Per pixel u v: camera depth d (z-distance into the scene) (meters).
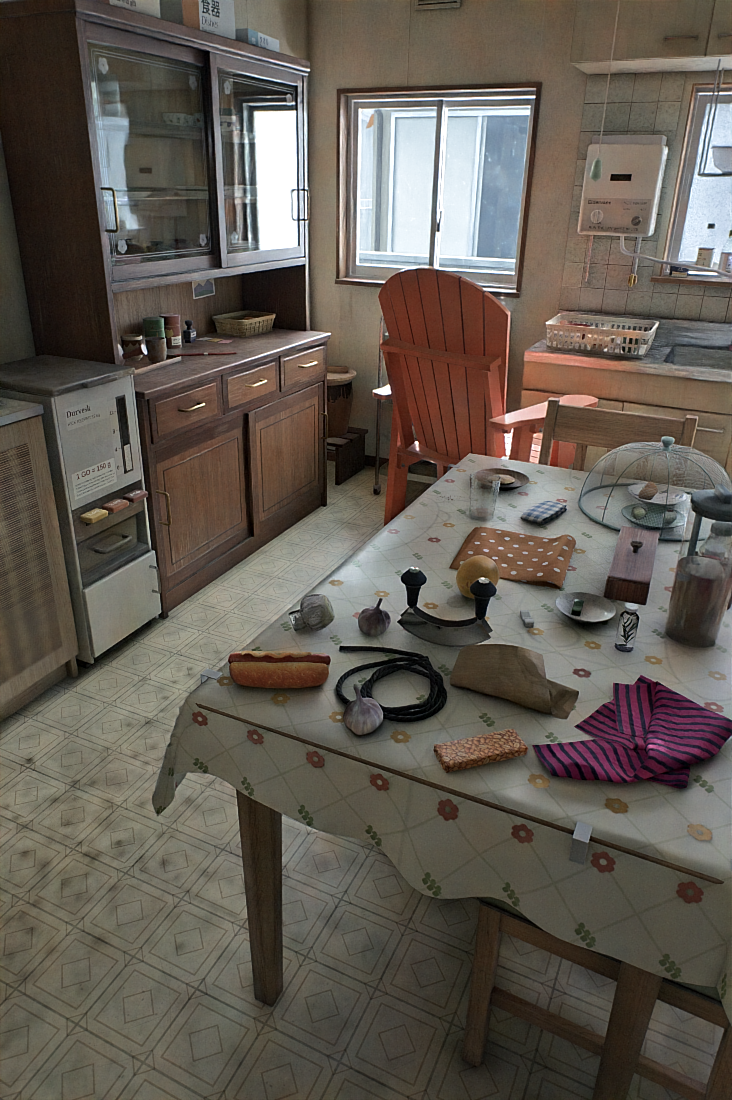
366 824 1.041
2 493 1.958
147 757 2.047
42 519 2.098
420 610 1.277
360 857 1.757
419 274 2.338
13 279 2.356
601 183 3.085
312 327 4.033
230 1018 1.413
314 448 3.458
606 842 0.895
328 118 3.591
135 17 2.137
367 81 3.455
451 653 1.247
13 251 2.337
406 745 1.040
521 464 2.104
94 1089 1.299
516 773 0.995
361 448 4.070
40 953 1.524
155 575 2.551
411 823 0.997
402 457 2.859
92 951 1.530
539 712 1.111
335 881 1.695
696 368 2.807
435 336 2.441
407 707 1.090
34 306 2.408
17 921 1.589
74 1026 1.394
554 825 0.918
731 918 0.852
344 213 3.771
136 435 2.355
